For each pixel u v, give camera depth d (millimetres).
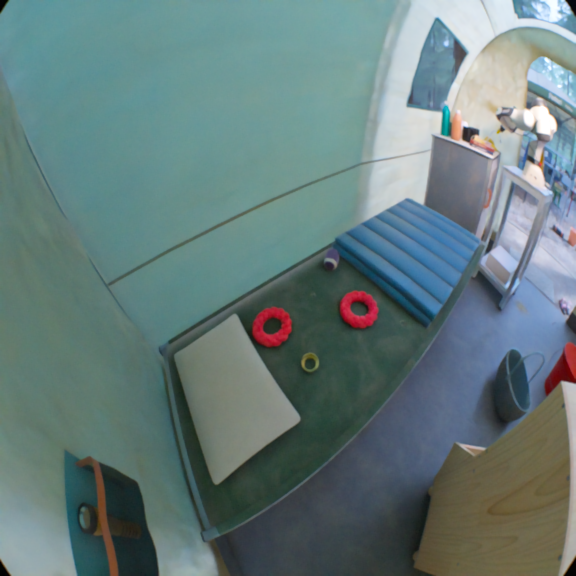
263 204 898
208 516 403
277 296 931
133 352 724
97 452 284
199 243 821
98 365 439
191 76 440
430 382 951
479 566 132
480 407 763
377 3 467
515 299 1121
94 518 145
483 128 1147
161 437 643
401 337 704
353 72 715
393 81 843
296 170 899
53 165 317
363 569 469
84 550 100
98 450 291
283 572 508
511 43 463
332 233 1303
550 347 736
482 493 274
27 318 202
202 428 511
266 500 434
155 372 879
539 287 1103
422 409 871
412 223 1103
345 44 595
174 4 262
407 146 1257
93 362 420
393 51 697
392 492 662
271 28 441
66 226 427
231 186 765
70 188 399
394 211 1214
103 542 150
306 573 498
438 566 264
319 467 479
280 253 1114
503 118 703
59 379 259
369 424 892
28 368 173
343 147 984
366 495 683
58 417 214
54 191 360
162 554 272
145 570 156
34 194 259
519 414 528
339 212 1251
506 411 612
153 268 754
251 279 1088
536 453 151
